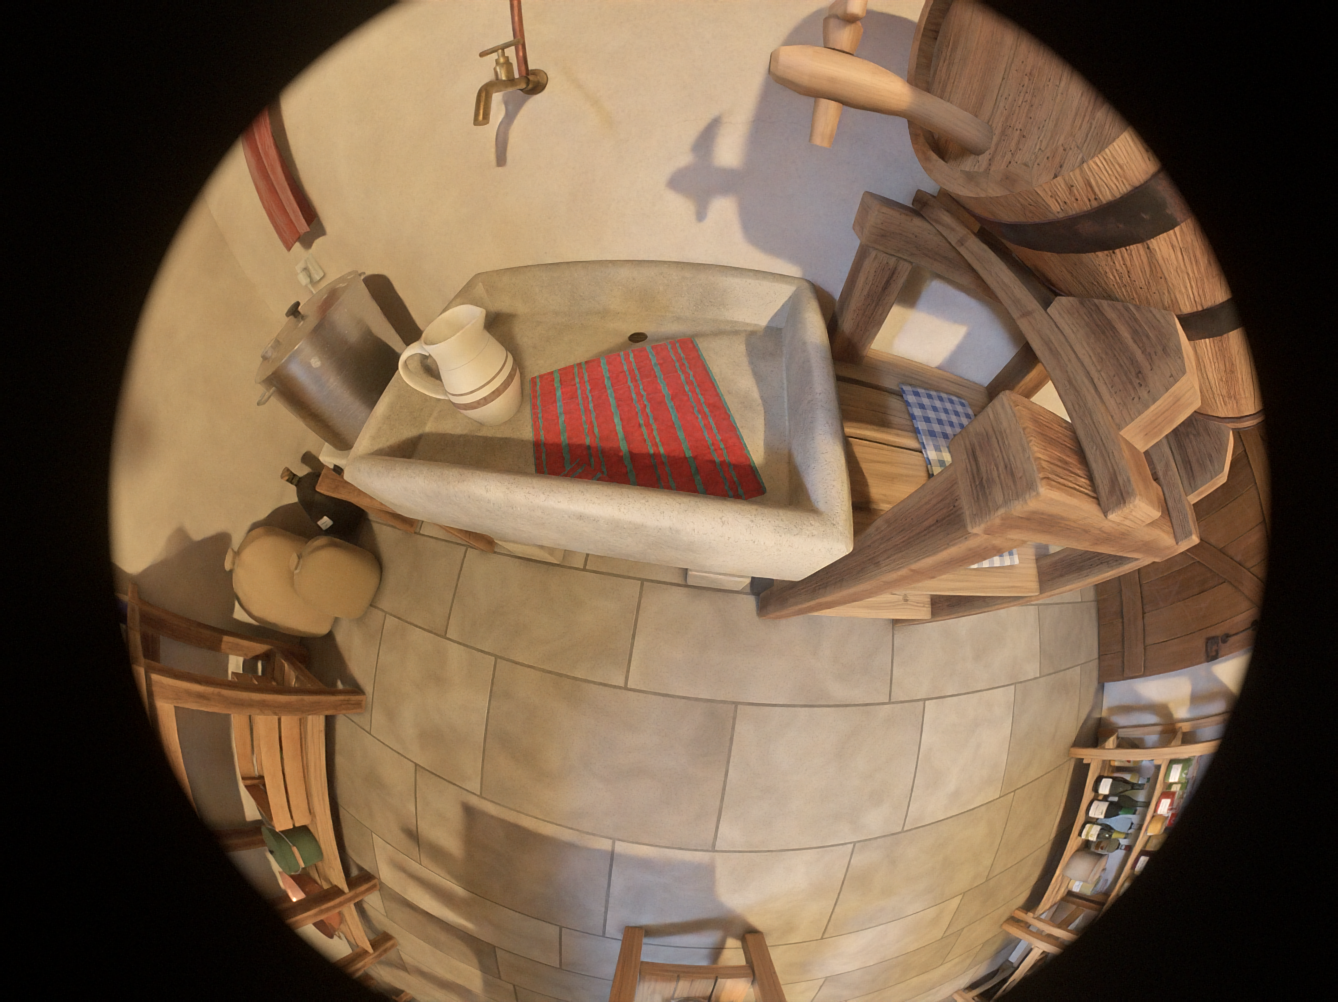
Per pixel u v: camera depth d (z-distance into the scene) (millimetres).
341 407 405
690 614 862
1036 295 153
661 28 126
